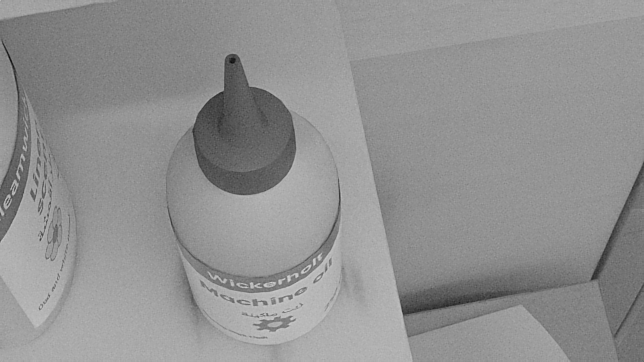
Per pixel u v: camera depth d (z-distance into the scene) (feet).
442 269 3.205
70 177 1.761
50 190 1.530
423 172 2.685
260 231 1.359
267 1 1.896
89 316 1.670
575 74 2.433
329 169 1.410
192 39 1.864
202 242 1.379
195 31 1.870
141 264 1.705
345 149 1.787
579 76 2.443
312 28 1.876
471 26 2.206
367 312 1.680
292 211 1.366
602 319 3.194
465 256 3.157
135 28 1.871
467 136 2.576
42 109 1.808
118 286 1.690
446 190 2.787
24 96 1.441
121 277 1.696
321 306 1.593
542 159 2.743
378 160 2.594
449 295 3.385
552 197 2.936
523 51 2.317
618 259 3.339
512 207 2.942
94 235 1.722
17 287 1.497
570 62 2.387
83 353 1.646
